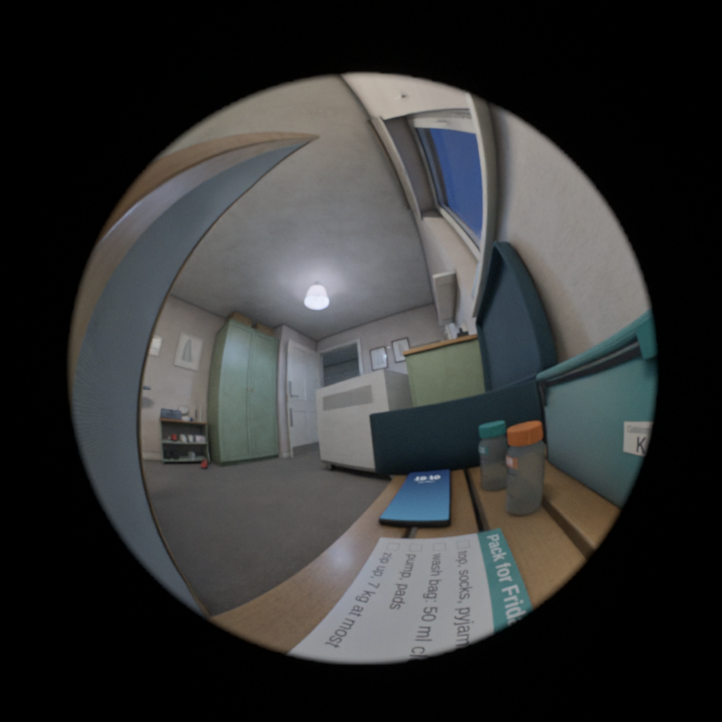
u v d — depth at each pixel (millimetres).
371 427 326
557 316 193
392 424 302
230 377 1906
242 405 1992
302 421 2753
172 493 511
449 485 177
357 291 2426
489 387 621
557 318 195
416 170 654
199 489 745
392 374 1453
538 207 106
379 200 1110
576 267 98
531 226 155
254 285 1913
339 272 2016
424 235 1284
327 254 1708
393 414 305
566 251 104
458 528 96
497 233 288
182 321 1631
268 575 243
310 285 2166
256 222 1092
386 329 3129
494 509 101
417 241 1596
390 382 1396
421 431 277
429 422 275
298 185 859
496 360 536
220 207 224
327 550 92
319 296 2221
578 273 99
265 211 1014
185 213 67
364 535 114
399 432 293
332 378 5502
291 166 666
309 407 2994
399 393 1459
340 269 1968
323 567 70
